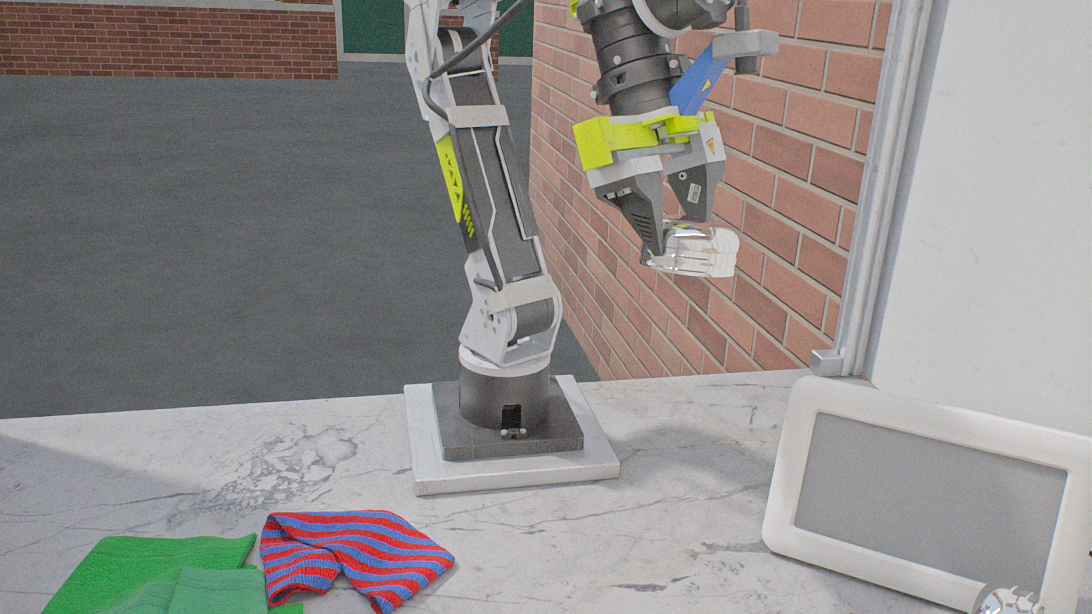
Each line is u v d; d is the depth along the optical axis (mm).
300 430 882
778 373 1060
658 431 909
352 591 654
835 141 1306
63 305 3125
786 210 1468
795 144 1427
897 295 986
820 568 702
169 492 768
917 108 947
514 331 788
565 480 805
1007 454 635
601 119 561
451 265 3740
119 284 3355
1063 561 619
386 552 687
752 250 1604
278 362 2738
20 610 621
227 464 815
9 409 2382
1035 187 793
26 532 706
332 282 3473
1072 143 748
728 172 1696
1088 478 613
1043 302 787
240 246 3881
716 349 1792
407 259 3796
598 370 2741
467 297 3369
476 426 837
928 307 937
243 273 3535
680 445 883
